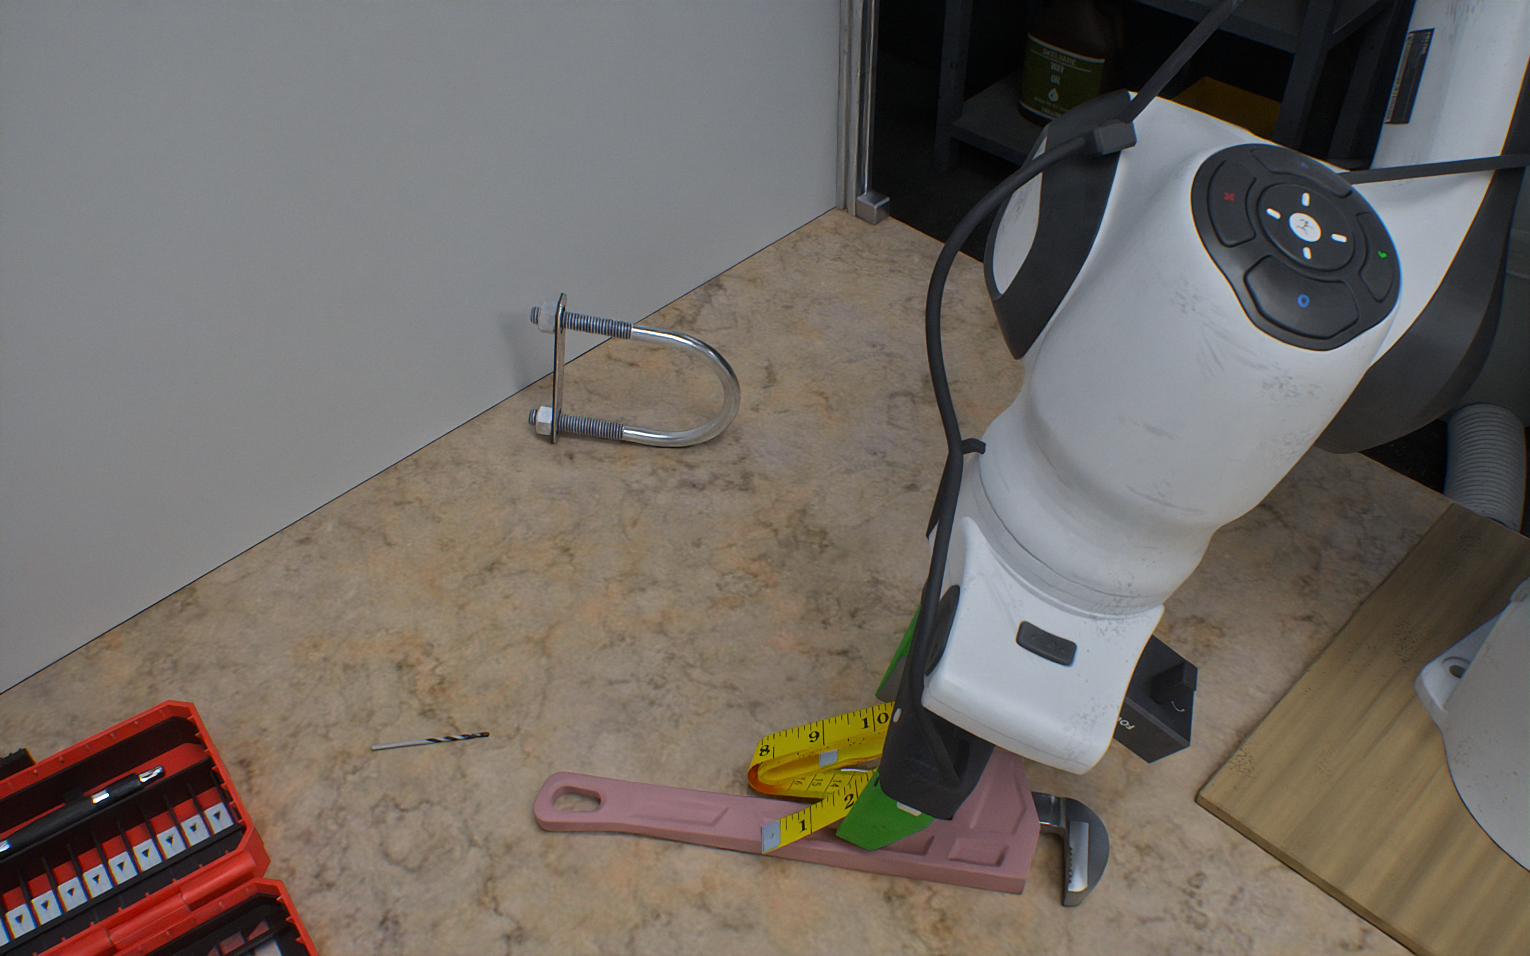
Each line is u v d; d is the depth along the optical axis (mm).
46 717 703
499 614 750
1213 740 684
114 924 590
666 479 827
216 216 668
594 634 739
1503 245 474
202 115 636
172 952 604
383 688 714
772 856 640
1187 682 519
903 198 2656
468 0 711
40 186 598
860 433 855
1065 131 472
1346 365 383
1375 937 607
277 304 719
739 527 796
